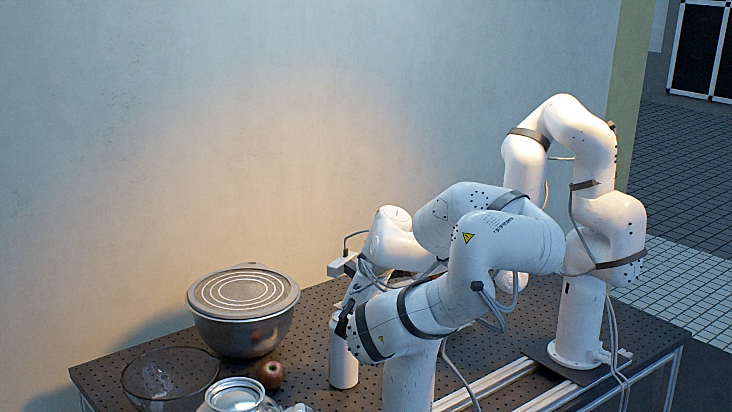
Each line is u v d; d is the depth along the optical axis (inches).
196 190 73.30
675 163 241.99
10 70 58.63
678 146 261.24
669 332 74.06
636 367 68.23
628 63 121.95
